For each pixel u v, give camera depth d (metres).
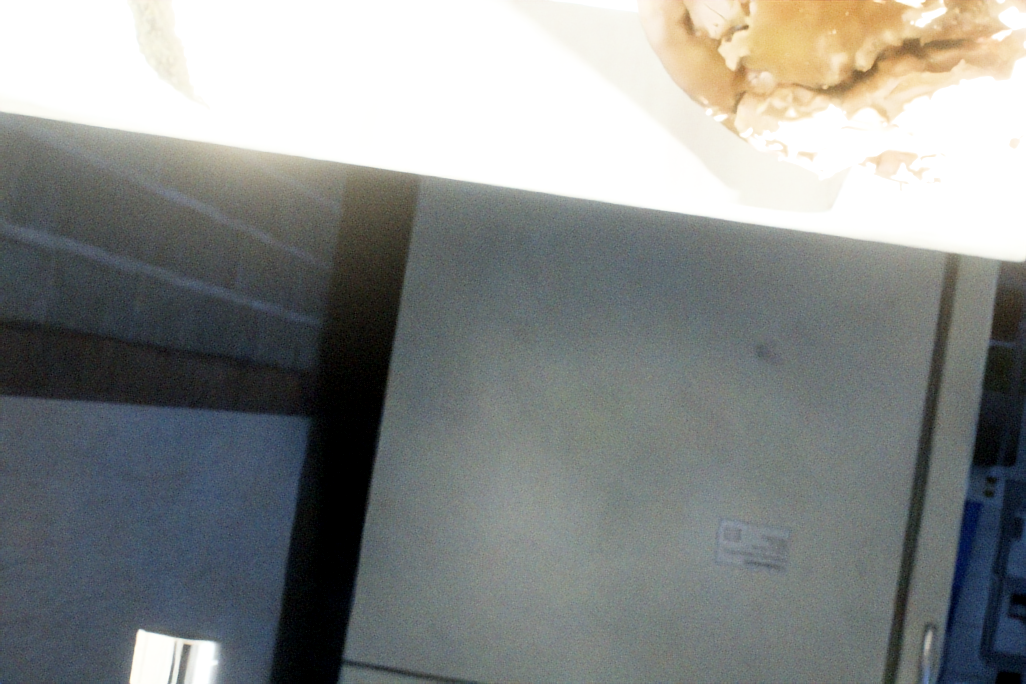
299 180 2.028
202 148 1.654
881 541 2.181
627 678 2.195
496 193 2.229
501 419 2.218
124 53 0.860
